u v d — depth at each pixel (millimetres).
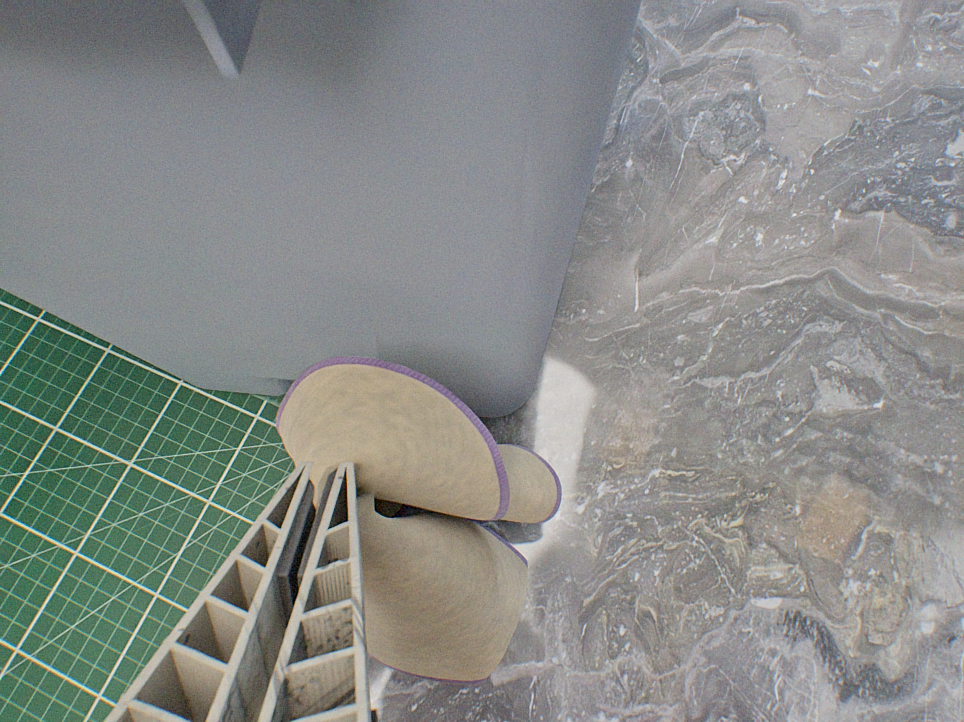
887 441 341
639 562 326
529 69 103
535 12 93
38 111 126
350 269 182
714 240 385
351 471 145
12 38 108
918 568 319
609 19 102
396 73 105
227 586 119
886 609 314
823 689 303
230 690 98
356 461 151
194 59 107
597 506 336
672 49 435
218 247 178
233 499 343
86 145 136
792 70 425
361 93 111
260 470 347
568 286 379
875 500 331
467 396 309
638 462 343
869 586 318
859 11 439
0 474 352
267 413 358
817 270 376
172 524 339
